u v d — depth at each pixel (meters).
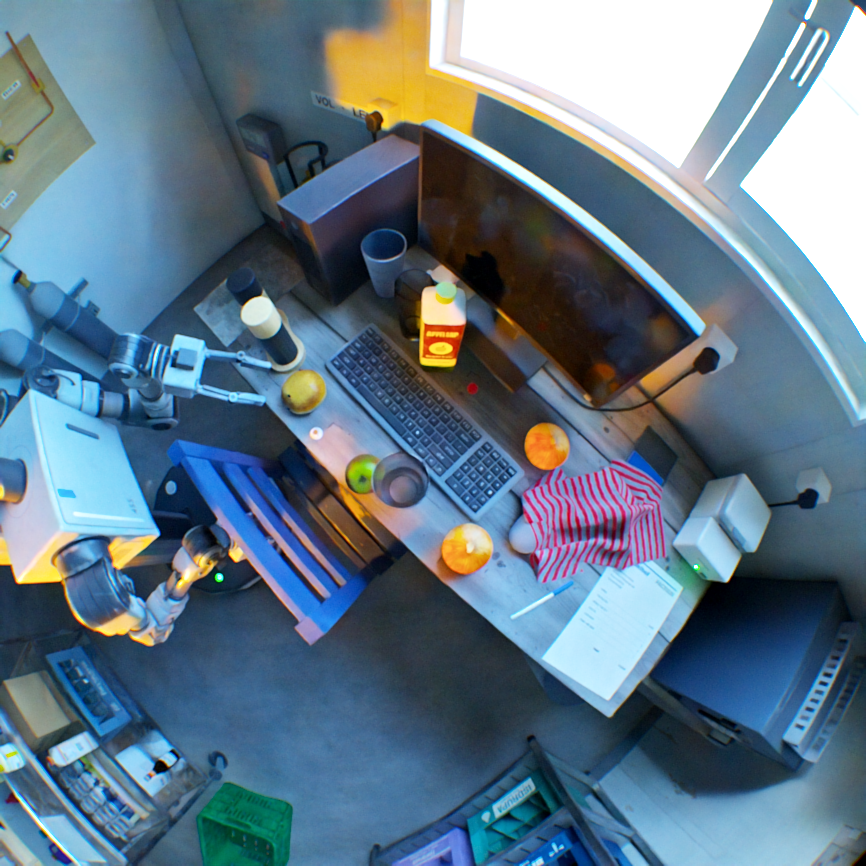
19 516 0.376
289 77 0.682
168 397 0.728
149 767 0.868
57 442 0.455
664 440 0.726
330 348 0.775
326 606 0.587
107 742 0.908
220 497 0.584
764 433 0.527
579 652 0.621
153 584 1.340
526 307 0.596
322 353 0.773
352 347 0.751
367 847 1.019
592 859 0.468
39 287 0.874
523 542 0.647
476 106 0.495
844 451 0.356
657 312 0.378
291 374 0.725
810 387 0.376
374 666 1.281
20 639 0.709
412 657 1.291
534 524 0.649
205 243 1.587
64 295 1.003
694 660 0.755
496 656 1.287
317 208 0.545
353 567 1.377
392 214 0.678
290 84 0.708
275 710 1.221
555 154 0.483
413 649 1.299
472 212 0.516
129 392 0.719
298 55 0.587
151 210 1.194
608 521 0.632
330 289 0.725
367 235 0.673
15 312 0.903
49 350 1.112
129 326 1.543
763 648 0.552
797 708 0.371
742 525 0.548
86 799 0.501
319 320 0.792
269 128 0.864
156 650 1.263
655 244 0.480
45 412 0.451
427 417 0.715
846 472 0.366
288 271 1.608
